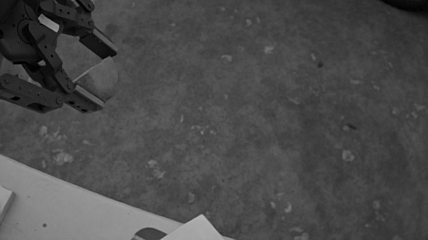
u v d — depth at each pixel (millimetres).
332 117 1562
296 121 1527
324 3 1982
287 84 1627
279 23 1835
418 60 1852
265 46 1734
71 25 296
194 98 1525
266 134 1476
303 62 1711
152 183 1308
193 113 1486
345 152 1476
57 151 1322
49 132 1358
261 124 1498
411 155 1510
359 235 1289
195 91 1544
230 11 1836
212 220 1263
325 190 1374
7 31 232
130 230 508
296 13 1897
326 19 1907
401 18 2033
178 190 1307
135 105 1472
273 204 1321
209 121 1475
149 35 1682
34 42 248
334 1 2008
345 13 1963
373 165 1459
